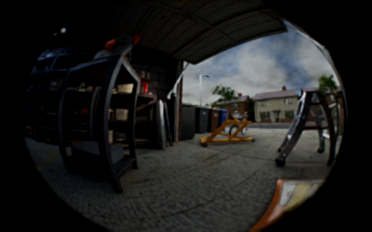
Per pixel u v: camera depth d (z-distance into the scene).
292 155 0.554
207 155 1.028
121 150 0.554
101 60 0.323
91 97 0.608
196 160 0.884
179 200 0.294
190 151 1.196
